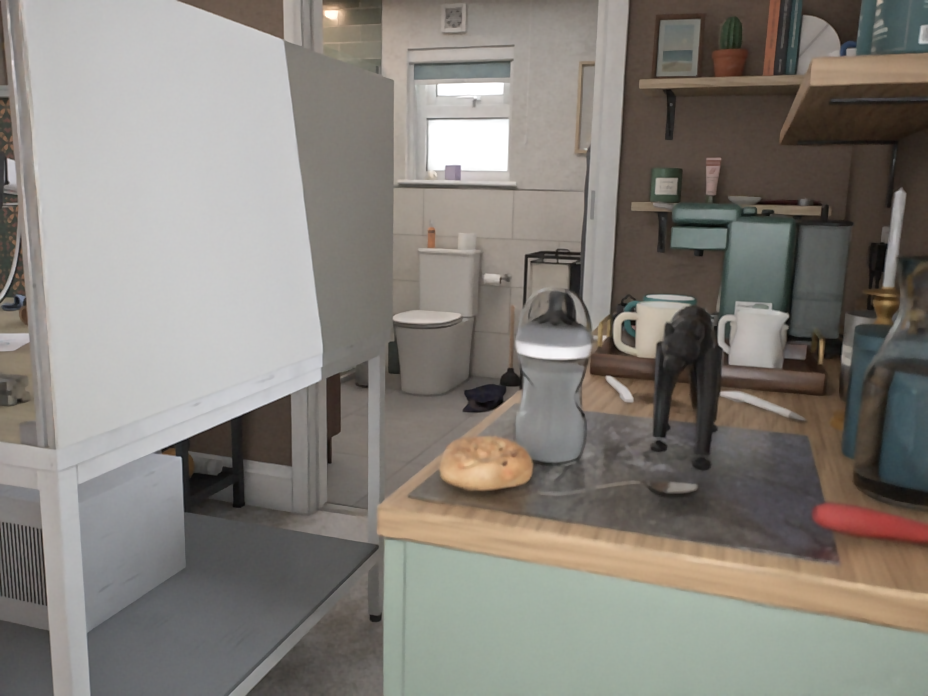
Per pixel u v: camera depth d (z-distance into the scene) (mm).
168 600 1826
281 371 1570
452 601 655
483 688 659
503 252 4987
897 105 961
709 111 2241
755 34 2171
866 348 788
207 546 2105
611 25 2277
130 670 1560
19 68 964
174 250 1231
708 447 763
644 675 611
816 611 557
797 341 1346
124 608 1788
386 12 4987
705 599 585
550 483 713
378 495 2115
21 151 986
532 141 4820
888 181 1499
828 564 574
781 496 697
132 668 1567
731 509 664
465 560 645
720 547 597
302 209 1586
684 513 653
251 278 1435
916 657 544
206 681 1530
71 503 1096
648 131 2303
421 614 667
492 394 4489
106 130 1081
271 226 1484
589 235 2538
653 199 2207
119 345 1135
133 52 1117
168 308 1228
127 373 1155
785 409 964
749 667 583
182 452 2611
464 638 657
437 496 676
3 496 1669
